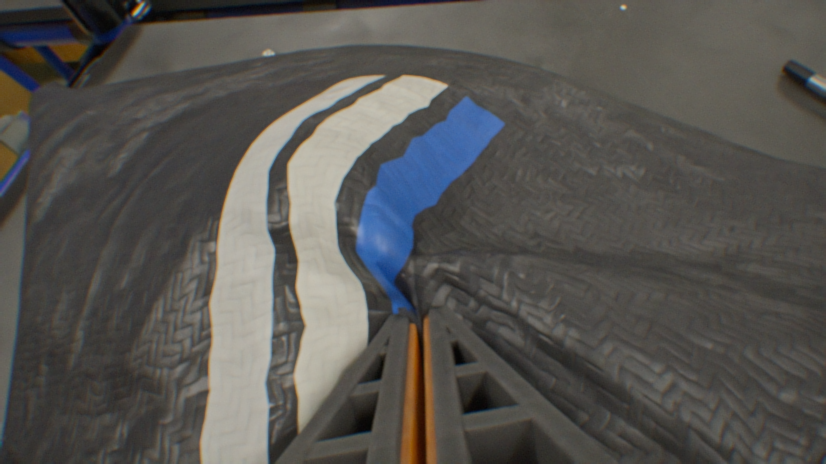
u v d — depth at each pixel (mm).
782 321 105
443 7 305
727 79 233
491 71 178
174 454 105
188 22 358
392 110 137
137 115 193
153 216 143
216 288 115
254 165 122
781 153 208
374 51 206
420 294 110
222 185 126
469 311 111
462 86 161
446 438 54
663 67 244
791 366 97
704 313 104
